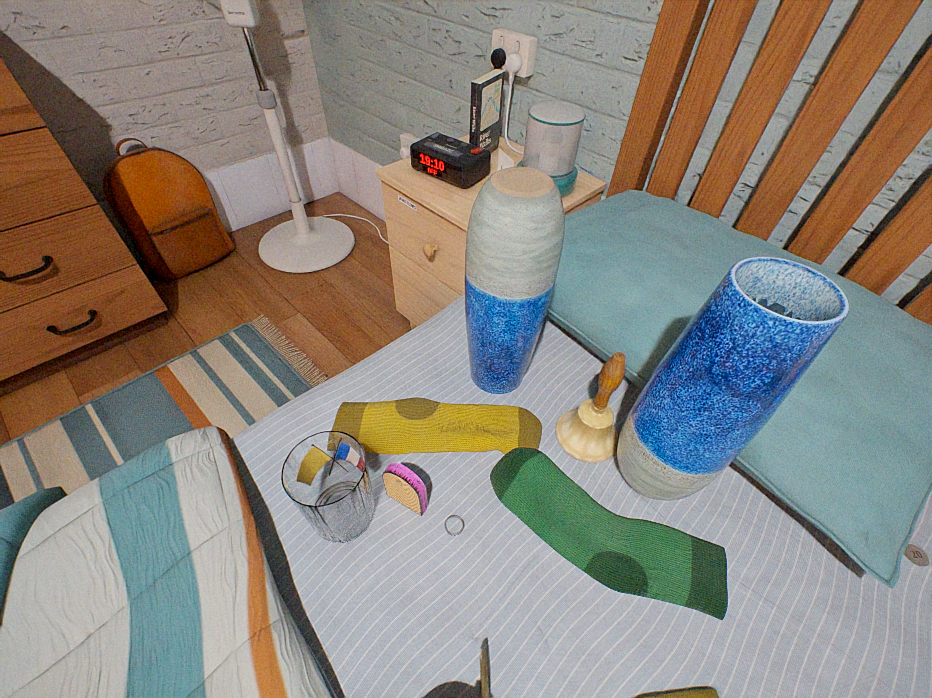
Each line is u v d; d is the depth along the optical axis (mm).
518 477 516
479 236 440
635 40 878
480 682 405
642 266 624
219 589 410
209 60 1490
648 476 467
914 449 477
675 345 398
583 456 554
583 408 544
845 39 636
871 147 672
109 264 1223
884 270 734
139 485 476
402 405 597
